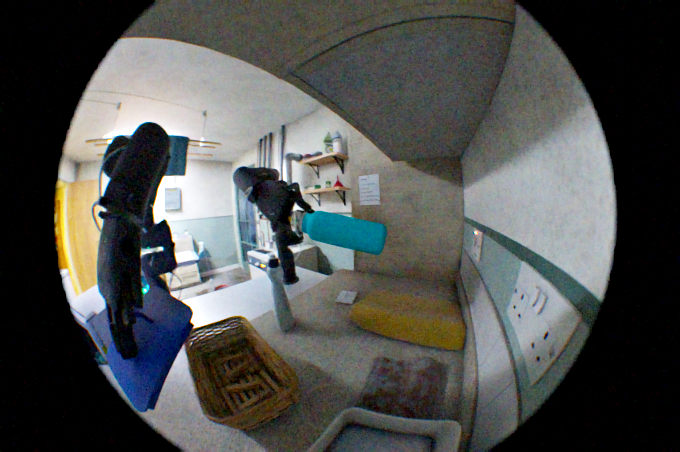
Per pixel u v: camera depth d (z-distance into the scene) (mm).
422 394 131
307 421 109
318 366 253
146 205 107
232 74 767
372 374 216
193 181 2277
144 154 89
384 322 359
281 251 843
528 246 104
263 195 407
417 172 632
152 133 94
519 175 124
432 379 157
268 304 630
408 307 427
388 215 726
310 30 86
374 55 125
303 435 77
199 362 152
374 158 737
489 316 169
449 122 266
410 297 477
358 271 815
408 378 181
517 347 57
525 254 109
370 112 271
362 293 588
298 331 378
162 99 595
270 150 2019
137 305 58
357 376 221
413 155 549
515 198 143
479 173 314
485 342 142
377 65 143
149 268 284
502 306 140
